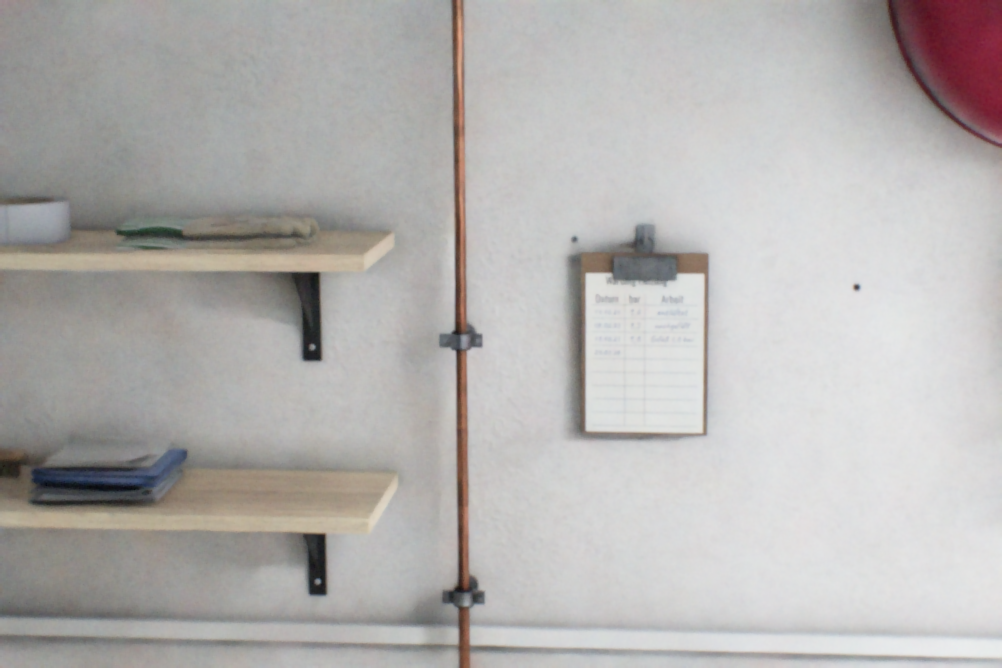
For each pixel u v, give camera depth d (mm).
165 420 2525
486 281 2455
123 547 2559
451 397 2484
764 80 2380
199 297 2493
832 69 2370
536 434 2481
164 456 2452
